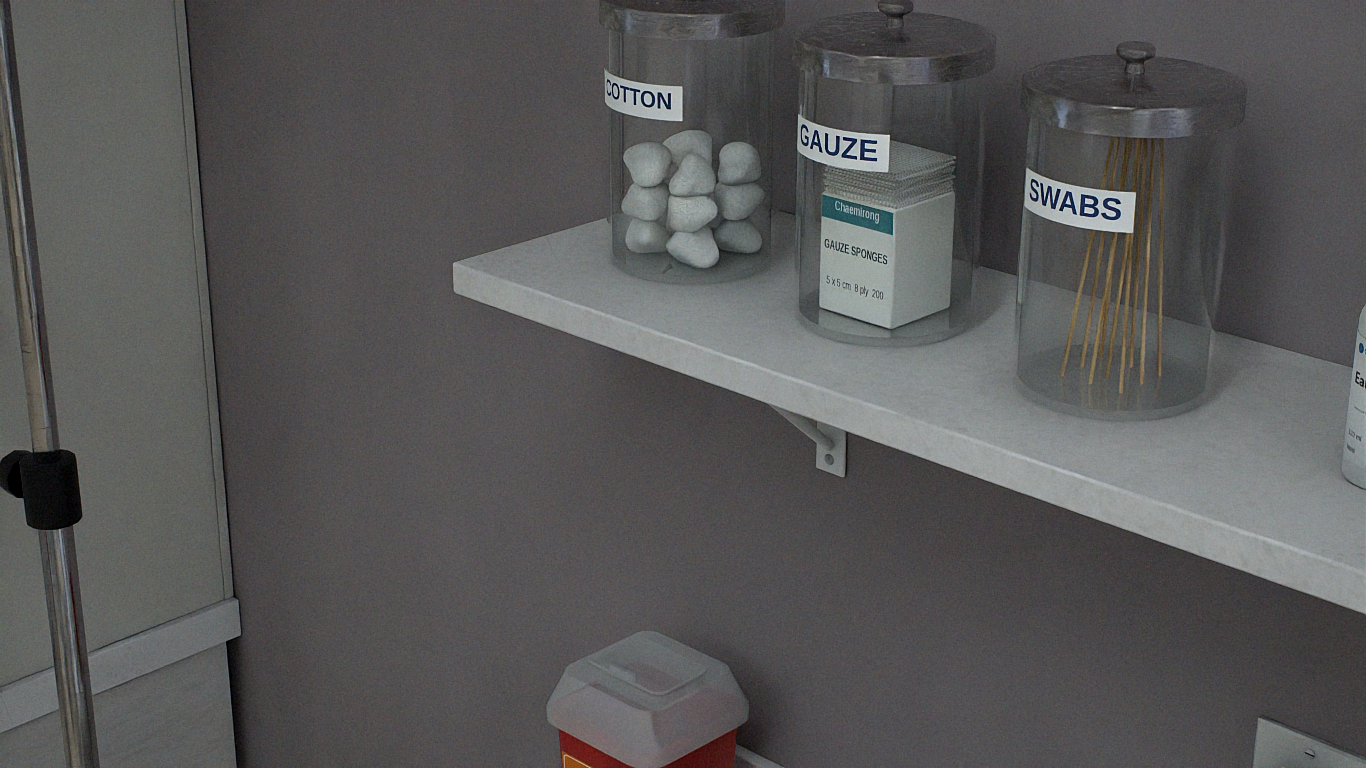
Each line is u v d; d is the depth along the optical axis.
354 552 1.883
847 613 1.474
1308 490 1.006
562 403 1.629
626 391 1.574
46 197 1.792
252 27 1.783
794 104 1.385
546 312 1.266
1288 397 1.113
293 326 1.857
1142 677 1.310
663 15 1.216
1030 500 1.335
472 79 1.603
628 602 1.636
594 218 1.549
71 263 1.825
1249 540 0.965
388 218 1.721
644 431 1.572
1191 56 1.174
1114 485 1.011
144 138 1.845
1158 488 1.008
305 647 1.982
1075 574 1.325
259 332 1.897
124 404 1.900
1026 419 1.086
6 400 1.814
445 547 1.785
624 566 1.628
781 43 1.380
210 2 1.816
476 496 1.736
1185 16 1.170
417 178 1.681
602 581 1.652
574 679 1.709
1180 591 1.273
